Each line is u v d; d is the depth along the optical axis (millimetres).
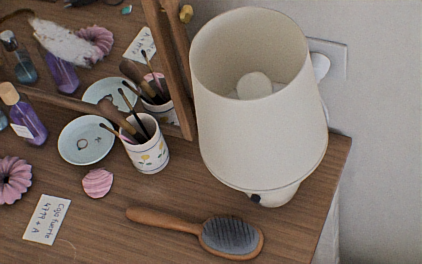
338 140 1248
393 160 1287
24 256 1220
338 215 1472
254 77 958
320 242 1531
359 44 1053
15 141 1348
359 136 1263
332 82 1158
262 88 964
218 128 948
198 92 927
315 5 1018
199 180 1247
